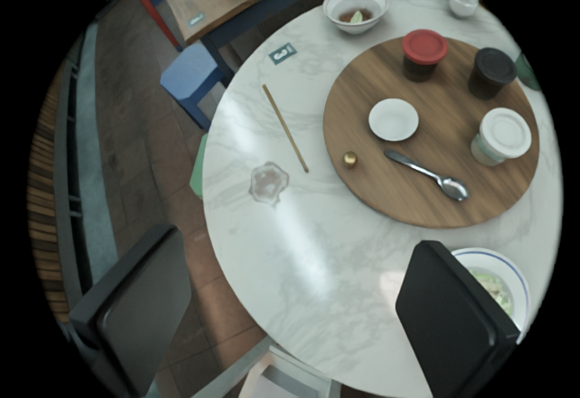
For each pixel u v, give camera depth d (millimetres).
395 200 345
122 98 1824
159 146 1559
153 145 1576
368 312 356
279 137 474
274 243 421
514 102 334
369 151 374
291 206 431
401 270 361
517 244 325
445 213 323
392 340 338
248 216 446
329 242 398
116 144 1688
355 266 379
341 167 378
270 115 493
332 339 358
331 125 401
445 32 448
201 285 1229
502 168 317
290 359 849
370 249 380
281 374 810
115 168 1622
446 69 377
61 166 1526
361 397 923
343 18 503
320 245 401
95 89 1999
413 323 70
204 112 1535
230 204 462
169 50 1831
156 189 1469
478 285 52
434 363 56
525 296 287
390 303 352
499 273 311
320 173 434
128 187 1538
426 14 471
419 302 68
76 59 2163
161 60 1821
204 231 1307
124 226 1462
